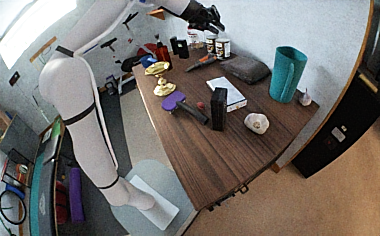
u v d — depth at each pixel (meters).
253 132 0.369
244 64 0.543
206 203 0.271
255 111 0.417
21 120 1.286
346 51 0.188
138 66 0.838
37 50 1.021
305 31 0.297
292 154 0.653
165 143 0.399
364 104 0.237
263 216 0.690
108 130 1.491
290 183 0.780
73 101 0.164
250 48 0.608
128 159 1.180
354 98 0.285
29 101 1.334
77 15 1.152
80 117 0.186
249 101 0.450
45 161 0.769
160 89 0.551
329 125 0.471
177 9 0.288
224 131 0.390
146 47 1.891
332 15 0.165
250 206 0.762
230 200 0.823
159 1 0.261
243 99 0.420
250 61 0.557
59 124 1.748
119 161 1.178
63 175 0.847
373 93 0.188
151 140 1.290
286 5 0.294
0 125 0.709
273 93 0.423
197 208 0.267
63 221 0.693
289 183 0.783
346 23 0.135
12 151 0.904
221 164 0.328
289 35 0.370
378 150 0.484
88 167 0.242
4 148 0.751
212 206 0.478
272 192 0.782
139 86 0.649
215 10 0.298
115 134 1.424
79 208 0.800
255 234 0.621
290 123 0.359
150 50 1.957
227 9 0.565
